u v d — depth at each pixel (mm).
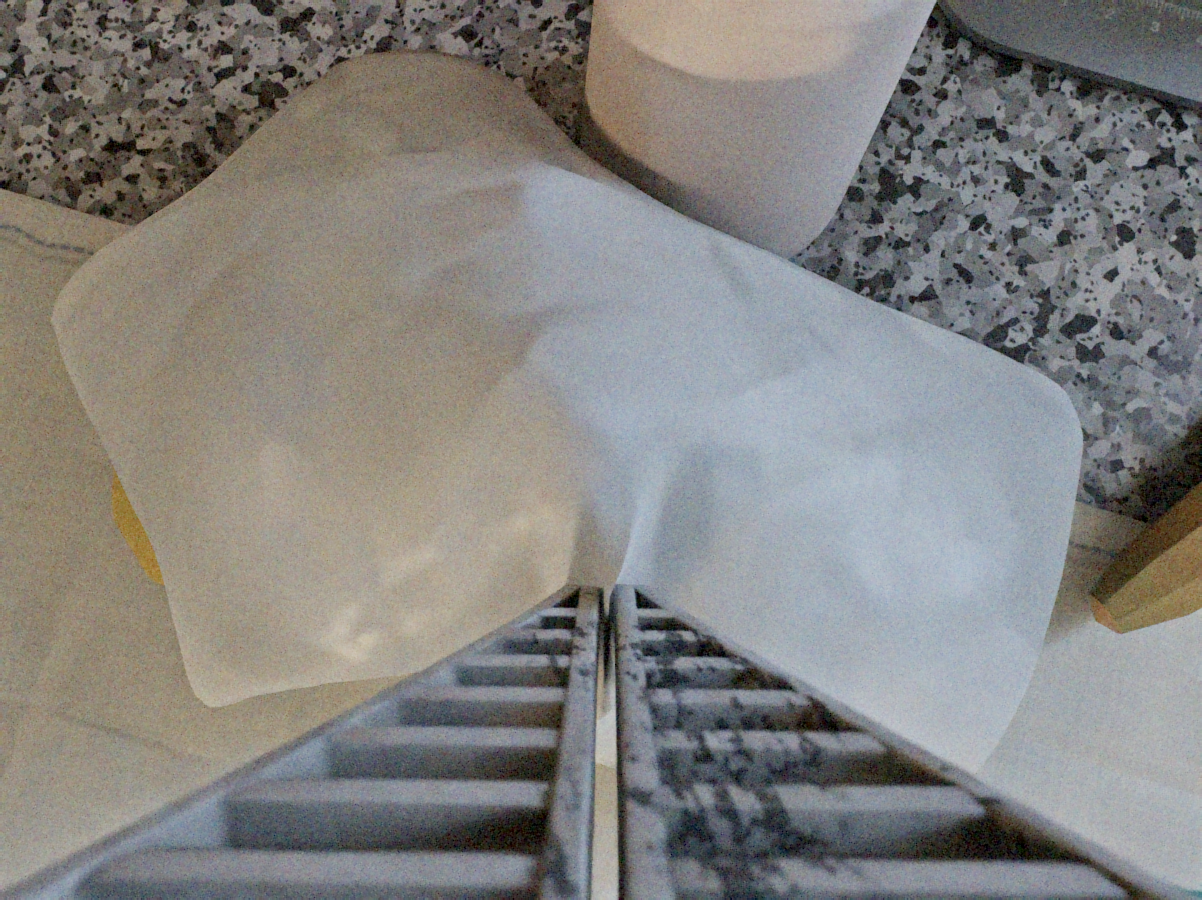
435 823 52
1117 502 175
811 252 182
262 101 188
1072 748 169
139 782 169
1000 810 51
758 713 68
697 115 121
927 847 52
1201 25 184
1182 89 182
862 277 181
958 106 186
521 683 77
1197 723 169
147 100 188
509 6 190
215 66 189
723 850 52
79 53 189
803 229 162
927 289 181
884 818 52
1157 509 175
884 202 183
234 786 53
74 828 168
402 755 60
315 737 60
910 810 51
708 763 60
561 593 103
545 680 77
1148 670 170
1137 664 171
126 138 187
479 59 188
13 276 182
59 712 171
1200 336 179
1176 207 183
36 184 186
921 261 182
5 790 169
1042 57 184
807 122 120
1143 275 181
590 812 55
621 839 54
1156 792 168
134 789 169
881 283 181
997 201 183
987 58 187
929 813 51
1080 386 178
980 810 51
